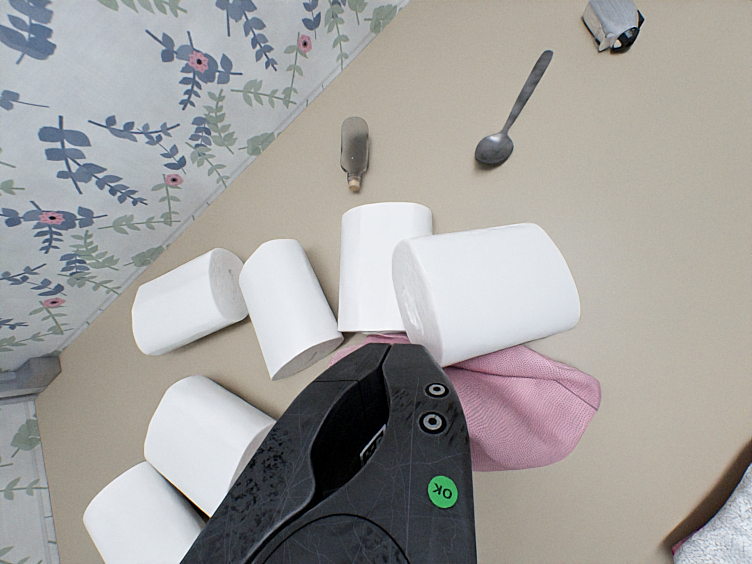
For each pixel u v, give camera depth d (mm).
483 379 270
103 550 280
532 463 217
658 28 321
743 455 227
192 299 350
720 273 256
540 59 355
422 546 57
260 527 65
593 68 333
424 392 97
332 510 66
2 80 267
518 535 258
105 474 422
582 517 247
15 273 384
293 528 63
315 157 436
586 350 273
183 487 305
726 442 231
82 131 323
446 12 420
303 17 375
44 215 358
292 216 424
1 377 470
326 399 99
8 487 423
